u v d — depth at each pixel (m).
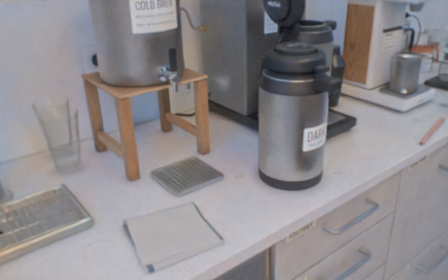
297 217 0.821
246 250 0.745
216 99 1.294
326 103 0.859
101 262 0.711
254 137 1.164
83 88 1.126
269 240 0.780
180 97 1.336
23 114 1.049
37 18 1.000
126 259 0.717
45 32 1.021
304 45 0.835
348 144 1.114
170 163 1.032
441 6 2.213
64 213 0.837
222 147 1.109
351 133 1.178
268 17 1.135
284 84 0.815
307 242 0.907
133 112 1.245
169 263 0.701
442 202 1.362
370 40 1.326
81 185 0.942
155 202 0.876
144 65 0.898
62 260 0.717
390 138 1.145
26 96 1.040
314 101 0.826
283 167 0.885
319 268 0.978
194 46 1.308
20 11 0.973
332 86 0.784
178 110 1.347
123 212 0.844
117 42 0.877
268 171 0.912
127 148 0.918
